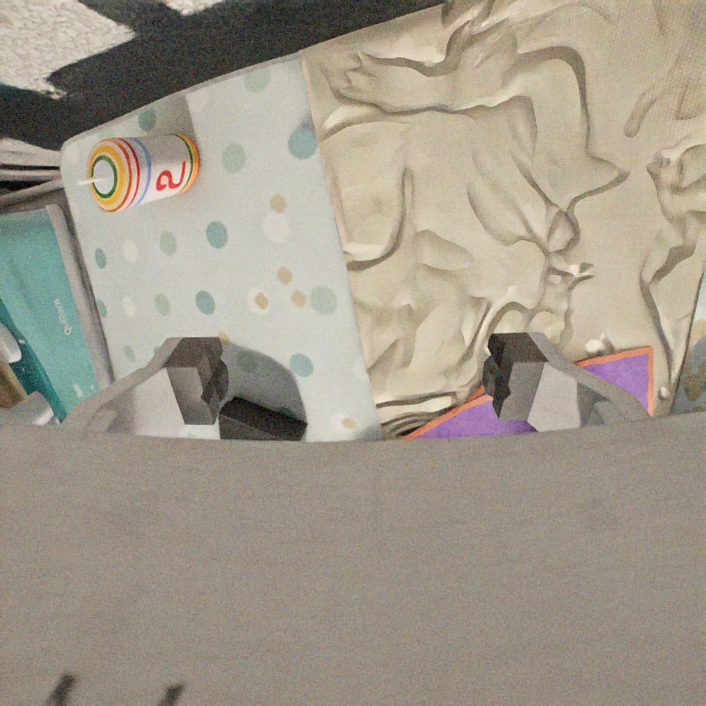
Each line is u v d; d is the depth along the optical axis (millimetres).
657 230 140
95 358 308
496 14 117
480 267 180
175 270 233
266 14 176
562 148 138
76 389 292
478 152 152
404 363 218
